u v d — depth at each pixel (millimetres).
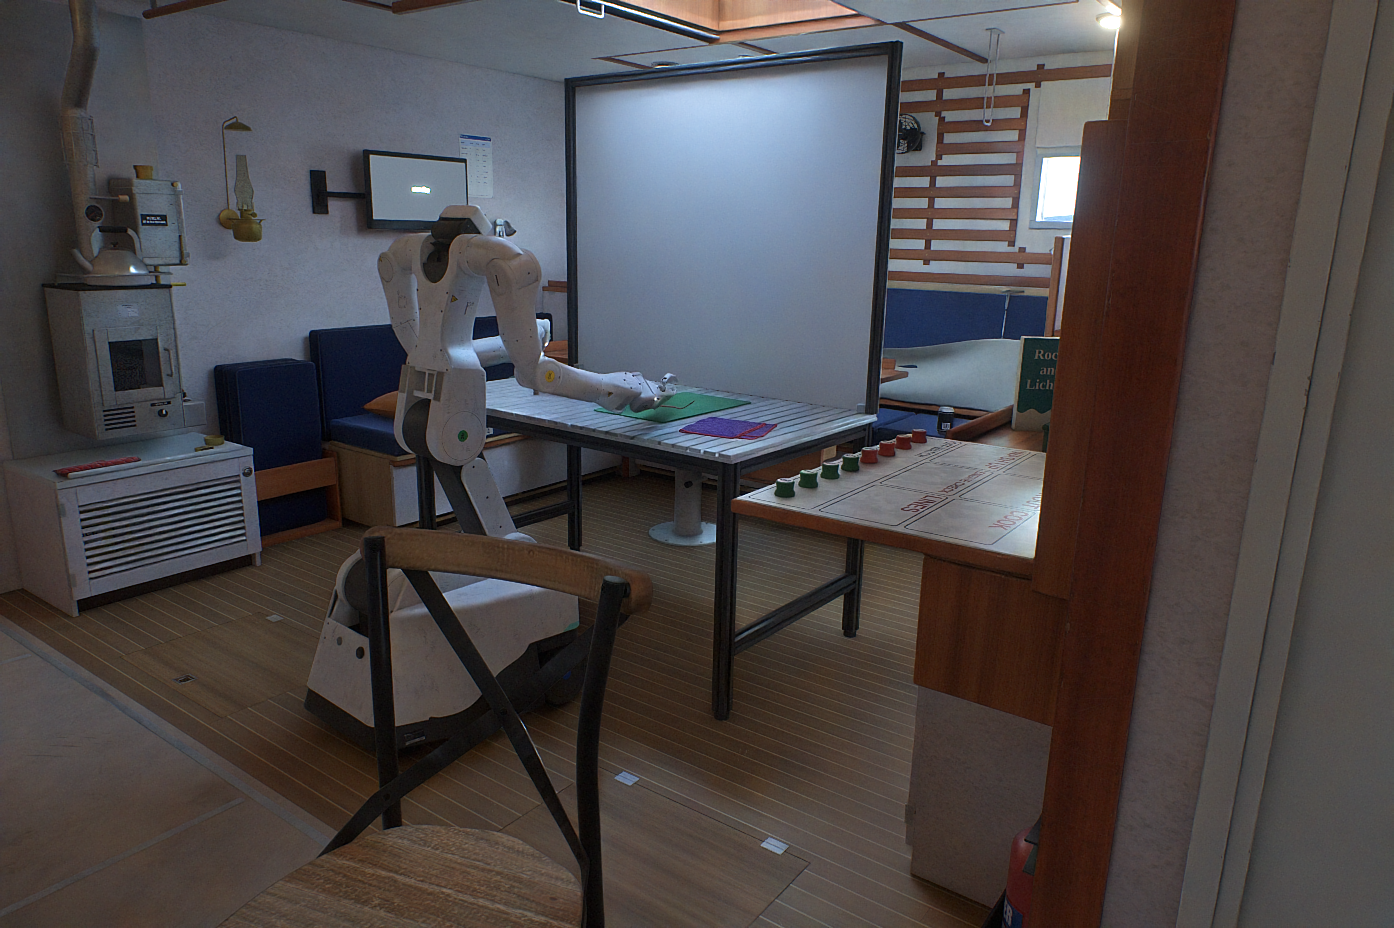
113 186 3376
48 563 3201
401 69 4293
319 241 4106
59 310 3199
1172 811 945
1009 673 1095
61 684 2703
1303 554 839
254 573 3586
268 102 3830
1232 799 906
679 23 3582
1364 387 808
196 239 3690
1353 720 859
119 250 3199
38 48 3161
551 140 5092
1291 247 797
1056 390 965
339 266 4202
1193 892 944
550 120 5064
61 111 3164
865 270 2904
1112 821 973
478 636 2372
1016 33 3638
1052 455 980
